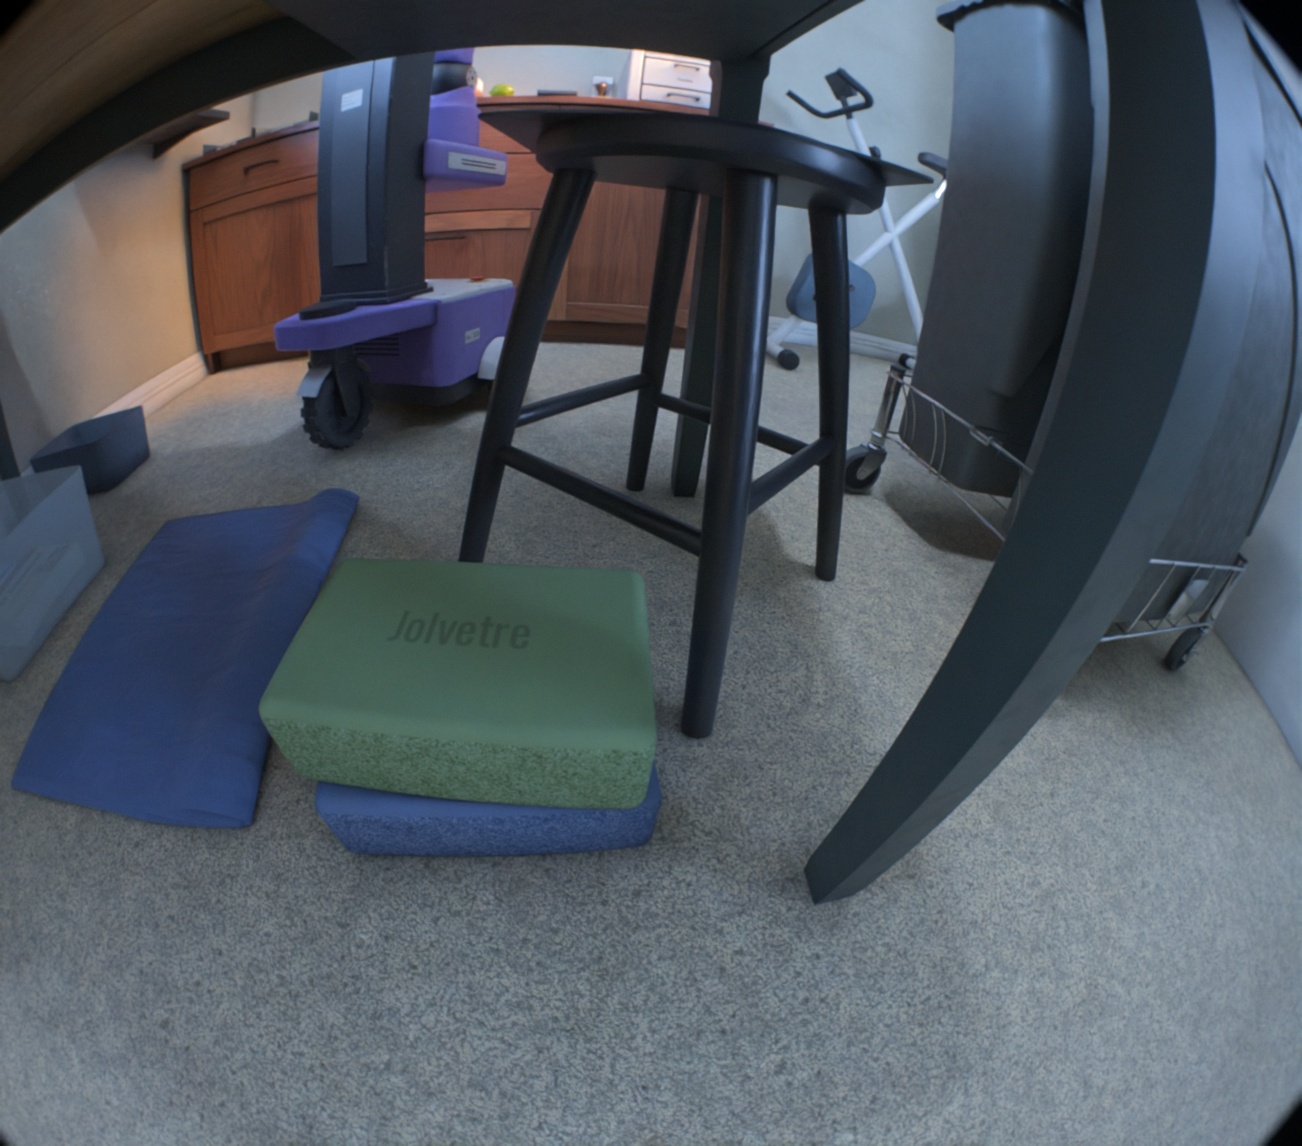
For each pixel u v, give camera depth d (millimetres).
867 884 303
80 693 343
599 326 1522
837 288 409
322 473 758
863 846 265
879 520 783
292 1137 139
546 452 857
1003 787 399
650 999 264
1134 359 99
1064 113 282
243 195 967
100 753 303
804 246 1722
